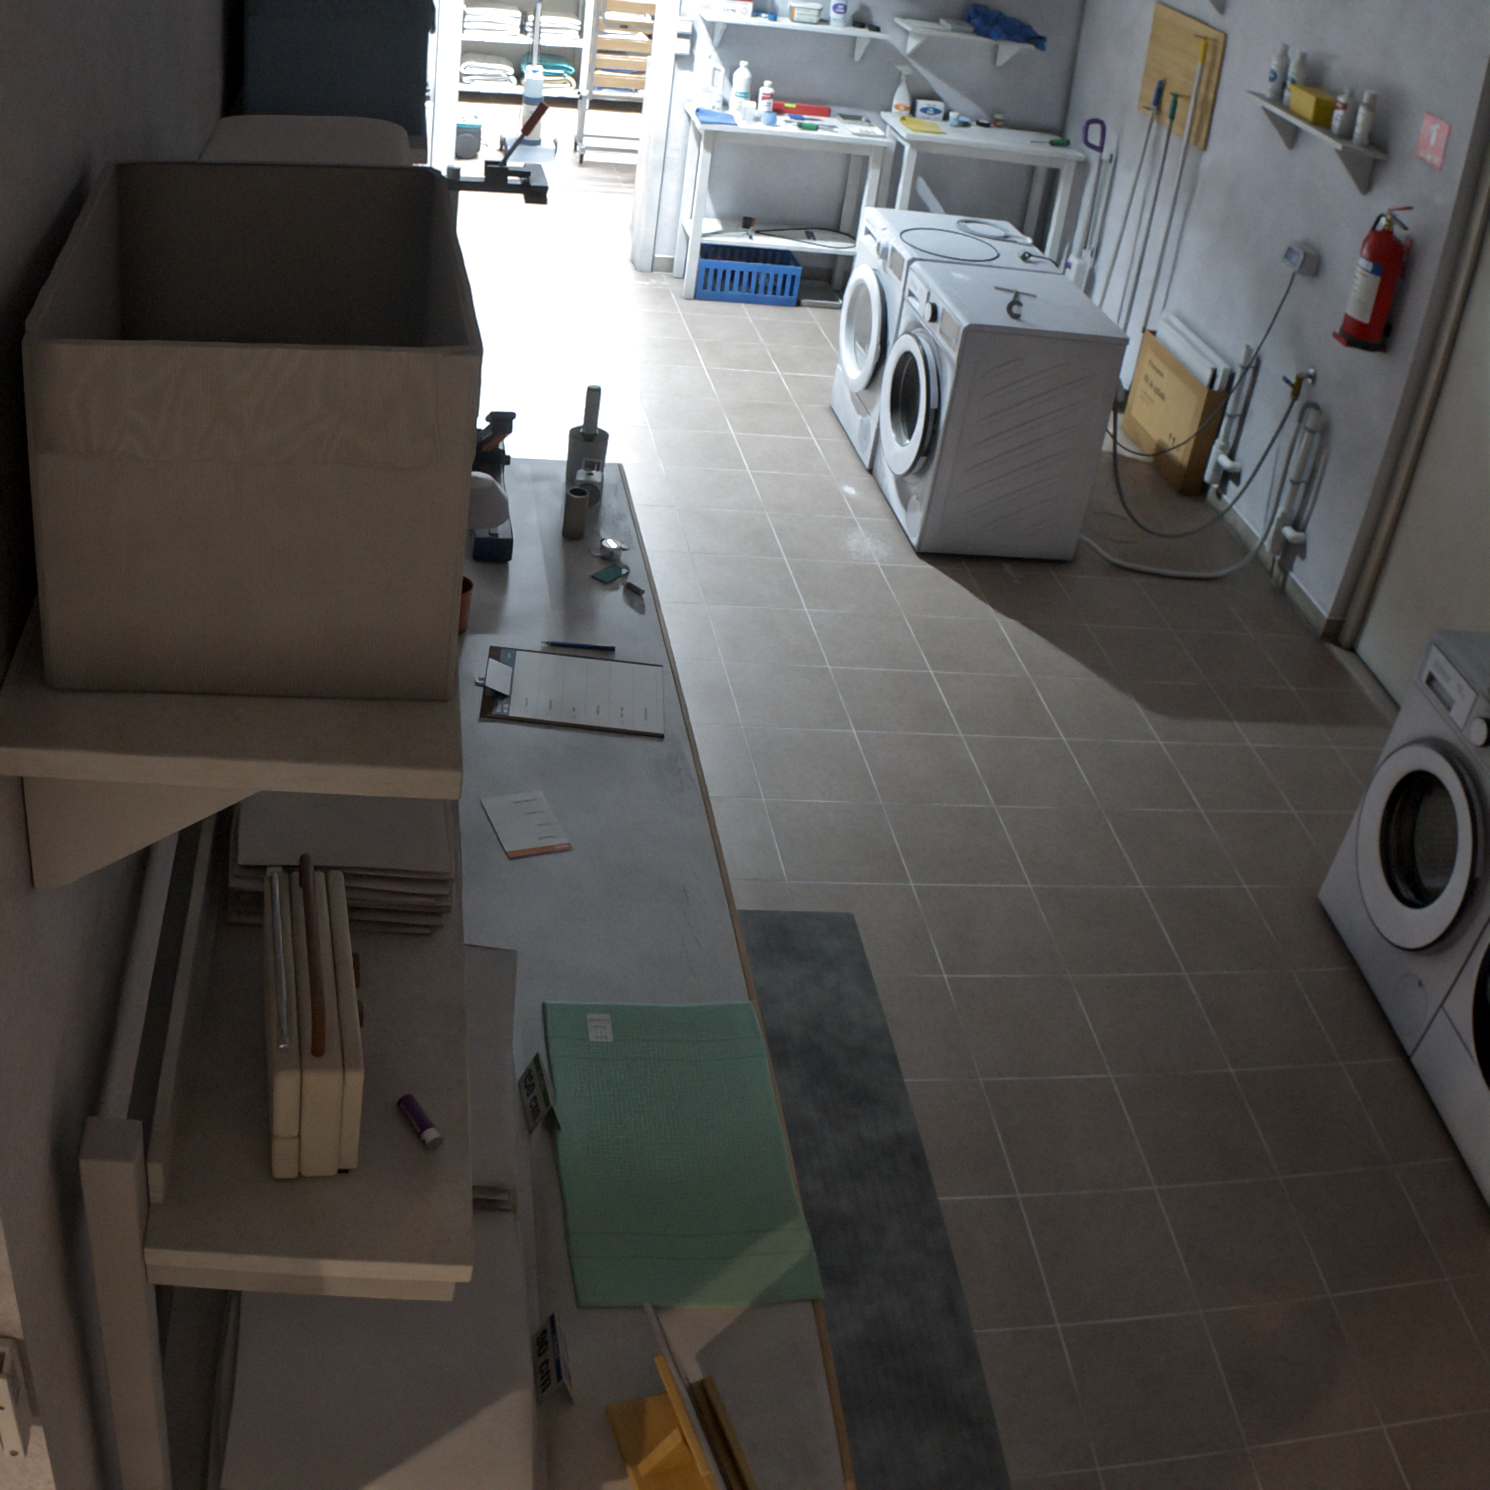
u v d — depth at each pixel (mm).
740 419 6000
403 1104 1200
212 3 1679
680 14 6785
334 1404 1499
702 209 6906
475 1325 1593
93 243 933
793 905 3634
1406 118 4121
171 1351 1650
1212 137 5452
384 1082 1235
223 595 813
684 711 2735
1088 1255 2735
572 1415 1585
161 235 1043
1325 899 3557
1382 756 3349
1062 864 3756
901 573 5007
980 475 4948
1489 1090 2725
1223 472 5454
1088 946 3495
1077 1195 2865
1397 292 4252
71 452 770
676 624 4699
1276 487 5057
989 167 7045
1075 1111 3057
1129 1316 2601
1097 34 6453
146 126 1264
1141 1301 2628
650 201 7258
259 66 1820
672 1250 1770
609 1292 1720
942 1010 3329
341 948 1188
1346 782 4045
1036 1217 2825
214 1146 1174
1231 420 5315
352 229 1039
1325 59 4575
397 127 1258
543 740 2654
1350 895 3440
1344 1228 2719
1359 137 4267
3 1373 938
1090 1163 2933
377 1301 1611
